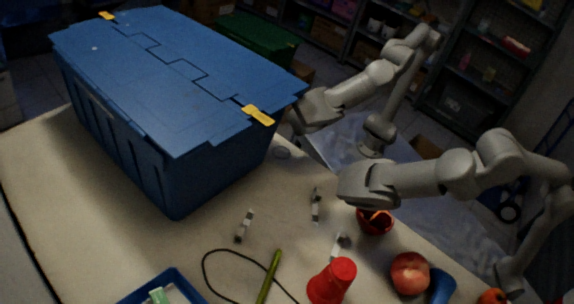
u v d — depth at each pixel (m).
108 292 0.512
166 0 3.886
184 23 0.788
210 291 0.568
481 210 2.257
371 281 0.655
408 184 0.530
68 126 0.775
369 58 3.287
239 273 0.609
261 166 0.833
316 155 1.117
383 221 0.723
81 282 0.508
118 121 0.528
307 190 0.808
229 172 0.703
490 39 2.415
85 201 0.633
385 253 0.716
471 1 2.293
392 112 1.036
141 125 0.484
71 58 0.578
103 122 0.624
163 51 0.662
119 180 0.697
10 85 1.651
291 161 0.871
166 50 0.667
